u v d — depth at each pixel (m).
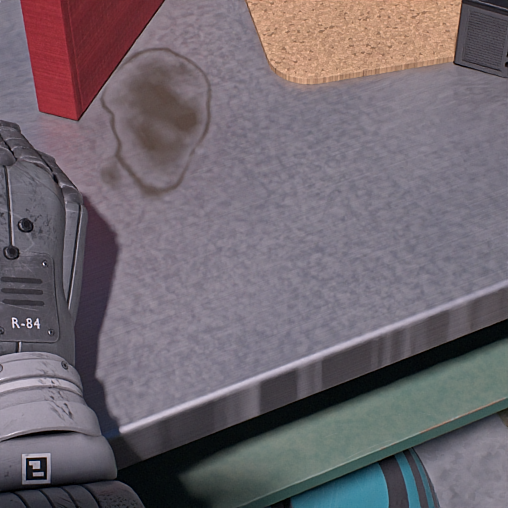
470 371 0.917
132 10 0.866
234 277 0.747
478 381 0.912
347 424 0.891
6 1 0.916
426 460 1.365
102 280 0.747
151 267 0.753
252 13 0.894
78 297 0.662
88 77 0.831
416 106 0.836
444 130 0.821
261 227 0.771
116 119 0.835
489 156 0.805
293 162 0.806
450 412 0.895
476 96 0.841
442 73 0.856
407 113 0.832
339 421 0.893
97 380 0.702
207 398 0.694
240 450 0.880
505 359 0.923
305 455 0.876
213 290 0.741
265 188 0.792
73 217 0.663
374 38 0.874
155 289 0.742
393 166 0.801
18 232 0.635
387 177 0.795
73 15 0.792
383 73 0.857
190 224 0.774
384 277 0.744
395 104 0.838
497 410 0.908
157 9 0.906
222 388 0.697
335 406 0.901
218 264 0.753
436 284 0.740
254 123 0.829
